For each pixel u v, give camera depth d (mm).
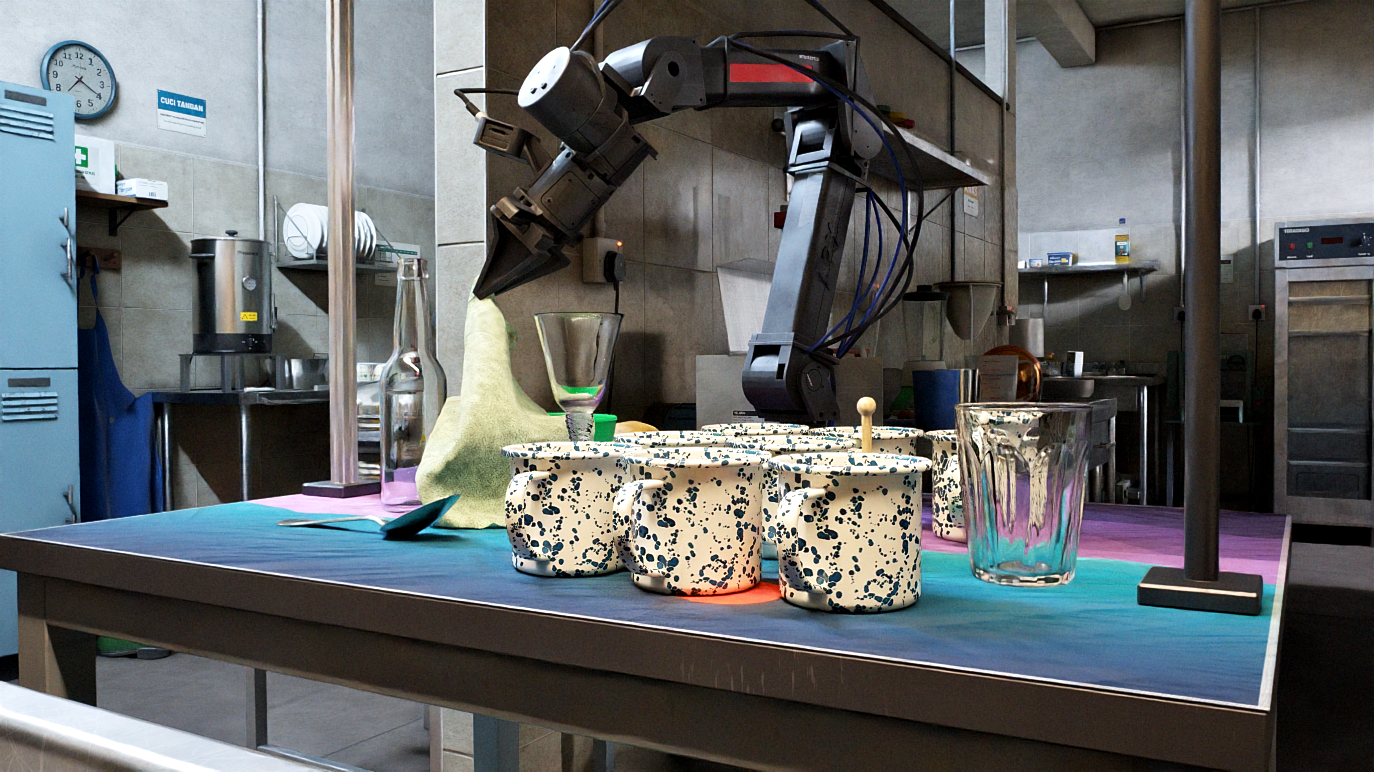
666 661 547
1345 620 3922
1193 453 597
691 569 618
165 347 4120
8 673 3246
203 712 2956
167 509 4058
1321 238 5487
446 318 1914
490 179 1871
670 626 552
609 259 2104
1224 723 421
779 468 591
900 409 2986
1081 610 581
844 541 573
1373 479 5397
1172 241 6490
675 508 619
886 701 489
